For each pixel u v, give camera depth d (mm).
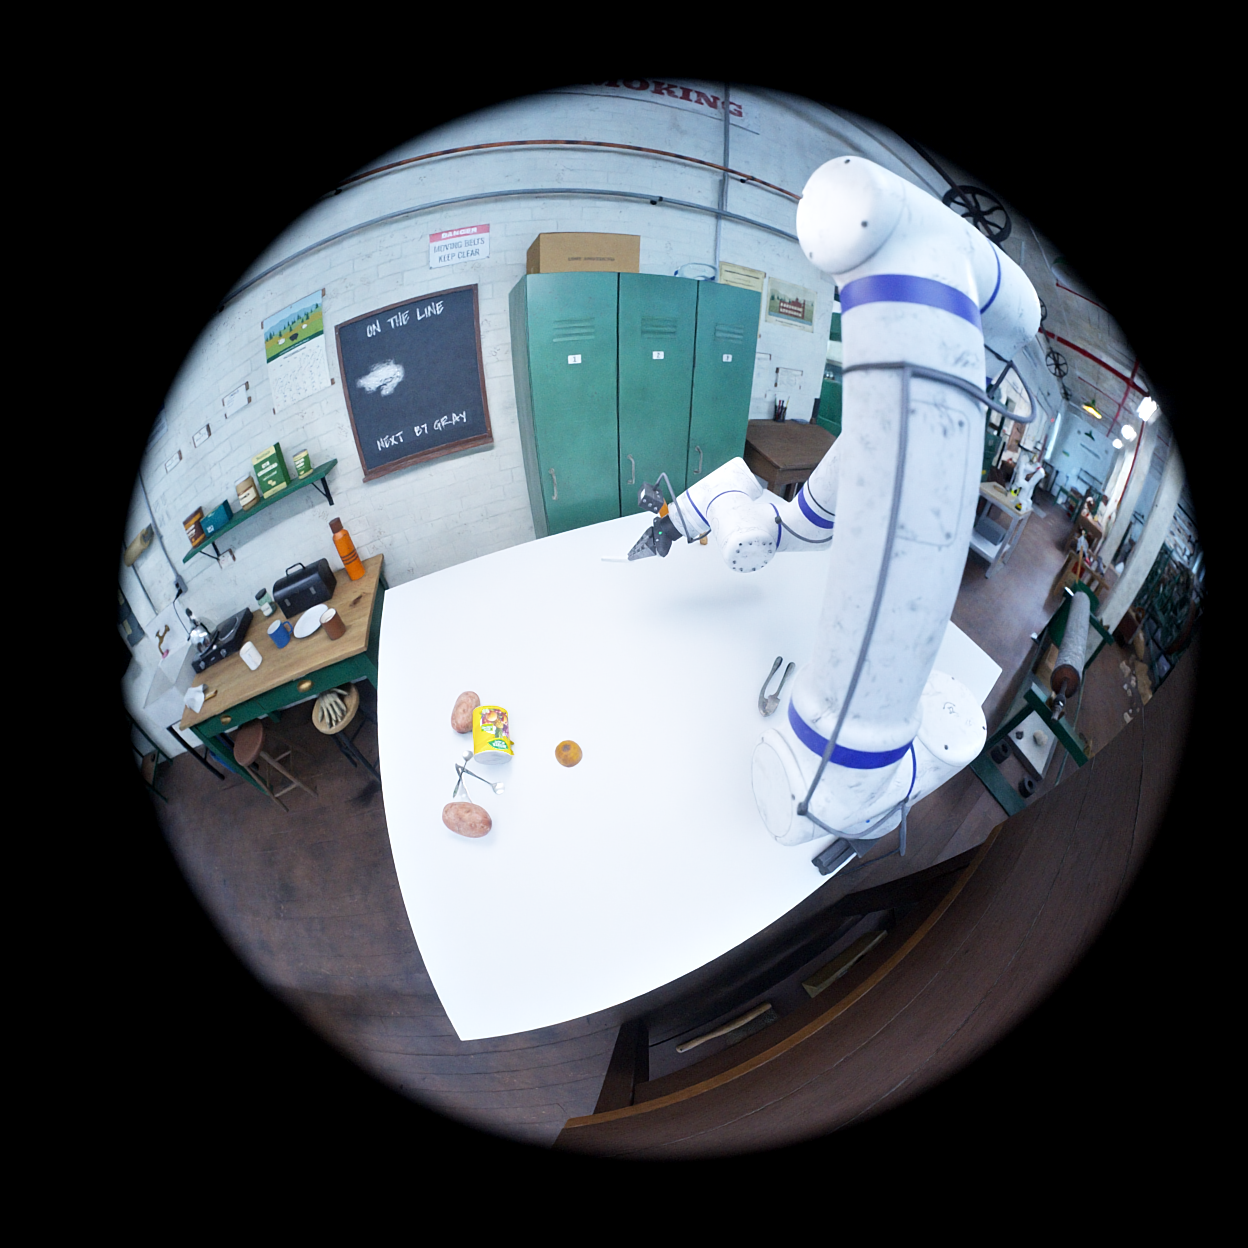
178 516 538
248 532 916
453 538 1616
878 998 280
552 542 1252
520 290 807
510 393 1316
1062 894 153
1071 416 6152
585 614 990
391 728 688
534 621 964
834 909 1059
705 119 479
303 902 754
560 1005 340
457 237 703
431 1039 506
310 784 1223
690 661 883
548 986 364
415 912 413
